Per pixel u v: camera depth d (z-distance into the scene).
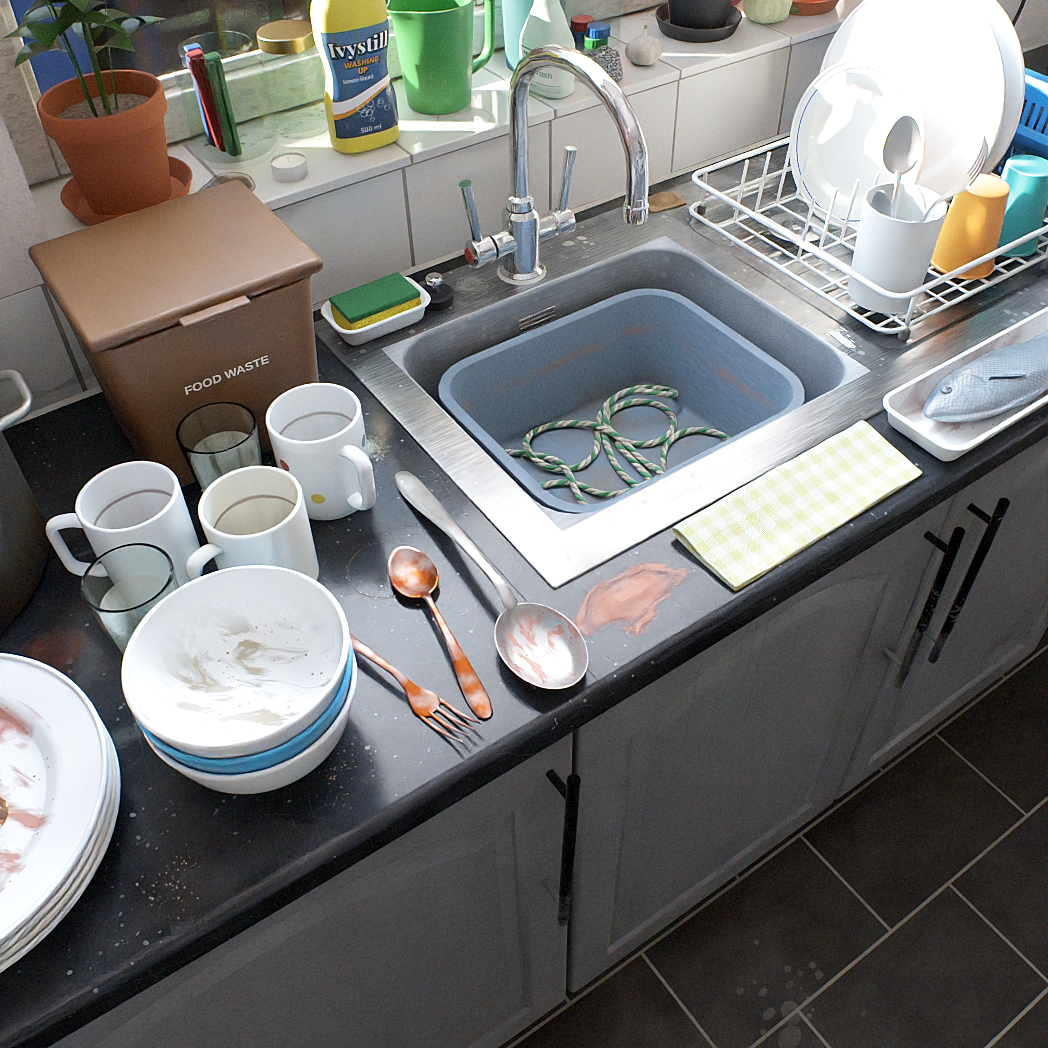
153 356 0.848
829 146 1.267
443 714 0.780
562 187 1.165
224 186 0.973
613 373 1.283
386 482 0.964
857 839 1.665
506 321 1.183
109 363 0.835
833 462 0.958
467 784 0.757
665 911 1.376
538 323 1.214
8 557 0.827
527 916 1.082
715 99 1.337
